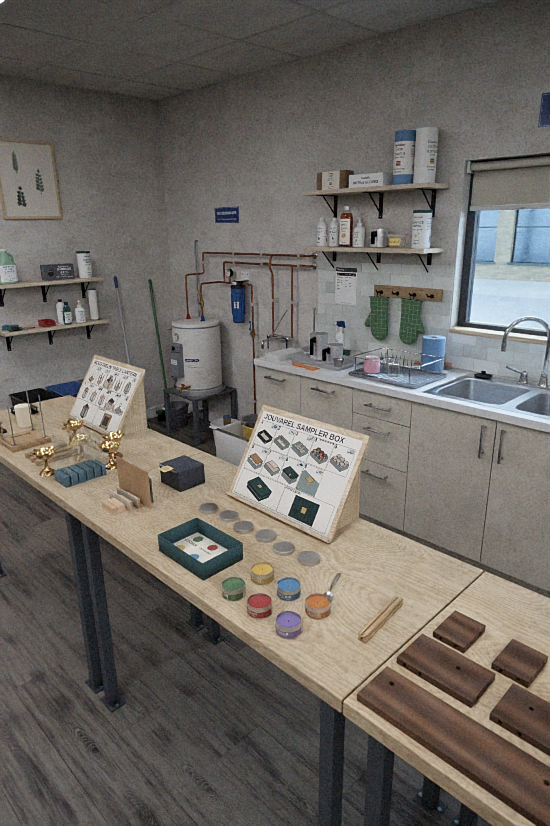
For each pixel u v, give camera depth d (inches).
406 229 132.49
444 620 49.95
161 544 61.75
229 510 70.34
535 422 95.91
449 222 124.60
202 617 100.85
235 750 76.75
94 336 188.73
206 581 57.03
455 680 43.37
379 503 126.29
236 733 79.32
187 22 116.11
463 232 125.12
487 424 103.18
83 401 105.37
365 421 123.61
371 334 146.28
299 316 163.49
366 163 135.97
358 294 146.25
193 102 174.22
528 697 41.72
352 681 44.25
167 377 213.34
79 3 105.48
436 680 43.40
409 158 121.97
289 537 64.85
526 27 105.10
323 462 67.04
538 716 40.10
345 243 139.35
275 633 49.59
